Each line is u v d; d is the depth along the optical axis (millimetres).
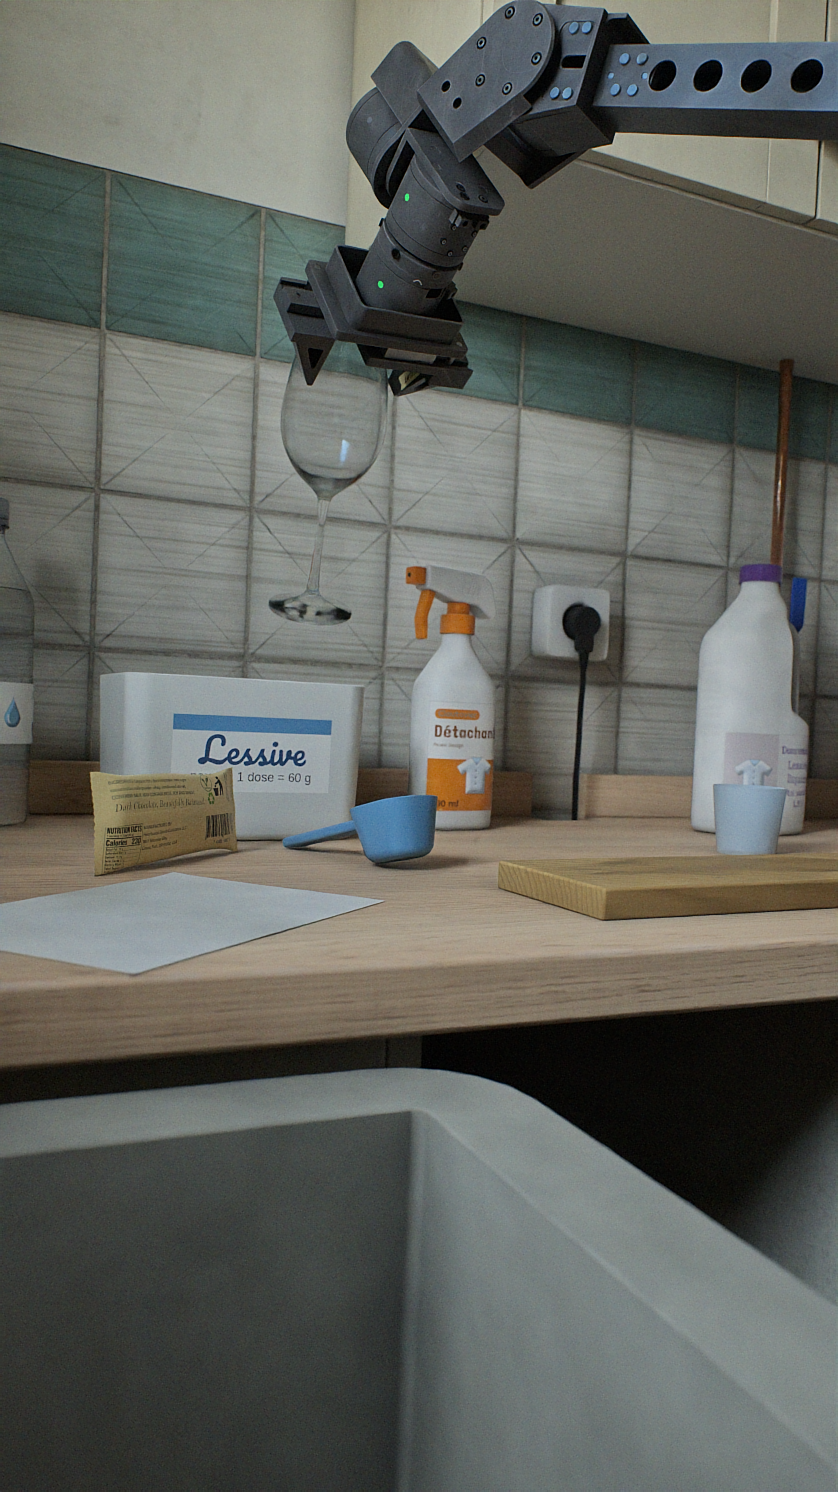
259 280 1067
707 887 600
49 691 1003
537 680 1216
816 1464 215
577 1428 295
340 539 1112
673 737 1295
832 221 947
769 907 621
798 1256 677
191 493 1048
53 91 980
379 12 1024
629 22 579
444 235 663
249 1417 373
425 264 682
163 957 438
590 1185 332
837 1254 648
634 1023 845
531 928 540
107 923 502
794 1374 239
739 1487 235
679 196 907
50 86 979
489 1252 344
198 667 1059
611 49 591
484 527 1179
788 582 1355
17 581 988
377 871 717
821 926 583
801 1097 679
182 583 1049
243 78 1050
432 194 645
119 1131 358
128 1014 408
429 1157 388
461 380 772
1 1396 339
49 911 525
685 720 1301
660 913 585
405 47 661
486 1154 353
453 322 726
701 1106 768
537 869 629
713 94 557
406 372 785
